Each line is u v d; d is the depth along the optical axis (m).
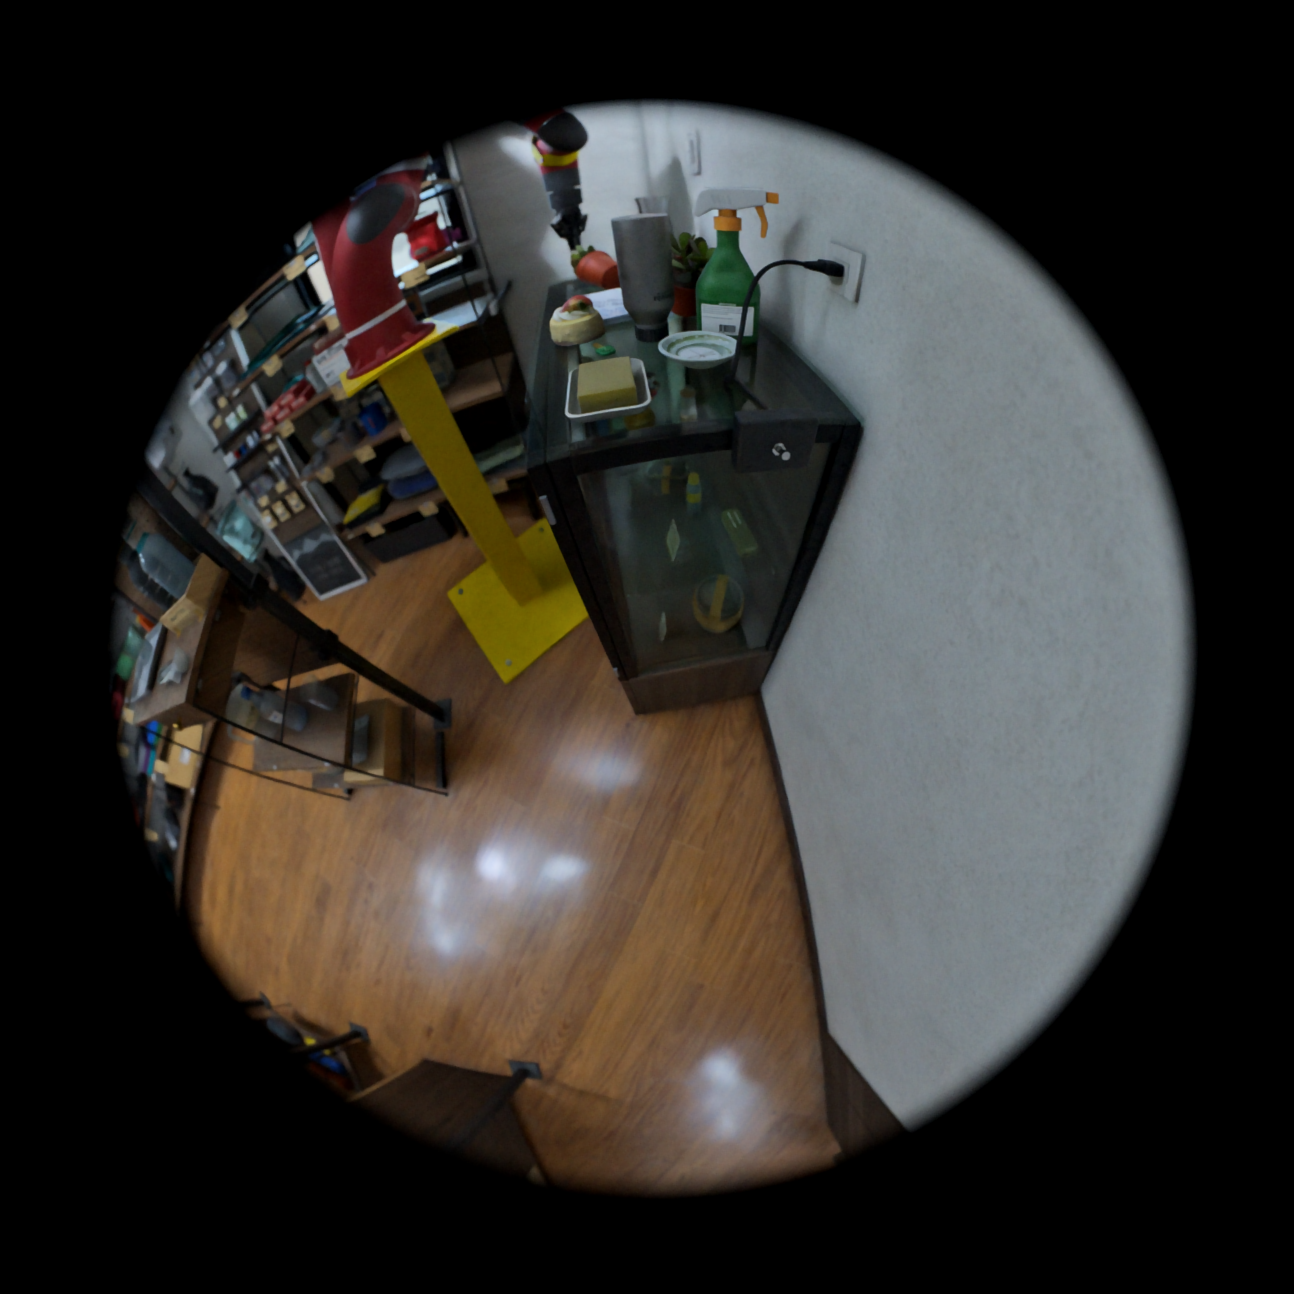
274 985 0.723
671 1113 0.620
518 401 1.403
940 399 0.228
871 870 0.507
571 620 1.318
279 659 0.705
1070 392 0.104
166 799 0.841
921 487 0.296
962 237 0.105
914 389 0.253
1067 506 0.142
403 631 1.387
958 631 0.290
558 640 1.297
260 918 0.871
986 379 0.170
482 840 1.049
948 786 0.321
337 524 1.665
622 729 1.164
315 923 0.899
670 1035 0.765
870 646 0.465
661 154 0.469
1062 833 0.161
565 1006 0.820
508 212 0.680
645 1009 0.809
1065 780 0.166
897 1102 0.262
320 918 0.911
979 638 0.262
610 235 0.845
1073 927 0.120
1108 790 0.122
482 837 1.053
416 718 1.230
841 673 0.566
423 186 0.343
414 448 1.237
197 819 1.056
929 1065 0.235
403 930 0.918
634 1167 0.486
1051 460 0.143
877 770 0.482
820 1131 0.503
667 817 1.048
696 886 0.960
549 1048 0.751
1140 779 0.094
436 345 0.951
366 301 0.384
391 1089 0.447
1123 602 0.111
